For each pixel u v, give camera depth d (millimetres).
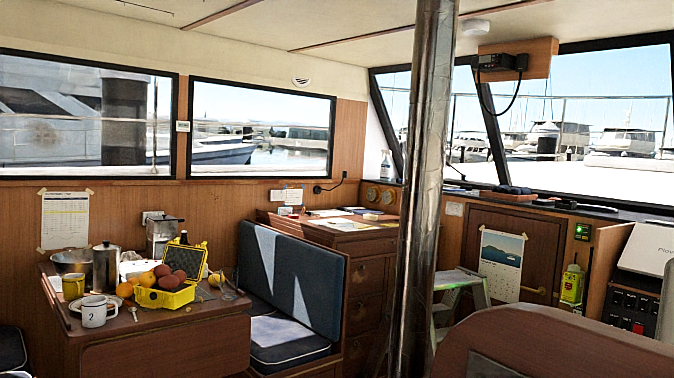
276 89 2975
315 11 1977
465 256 2797
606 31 1998
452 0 287
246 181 2907
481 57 2268
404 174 308
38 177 2201
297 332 2304
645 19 1795
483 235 2699
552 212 2380
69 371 2397
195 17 2211
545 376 243
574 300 2227
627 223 1988
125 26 2310
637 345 211
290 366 2035
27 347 2058
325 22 2149
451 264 2885
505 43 2295
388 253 2646
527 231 2484
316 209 3266
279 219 2770
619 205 2536
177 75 2561
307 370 2078
